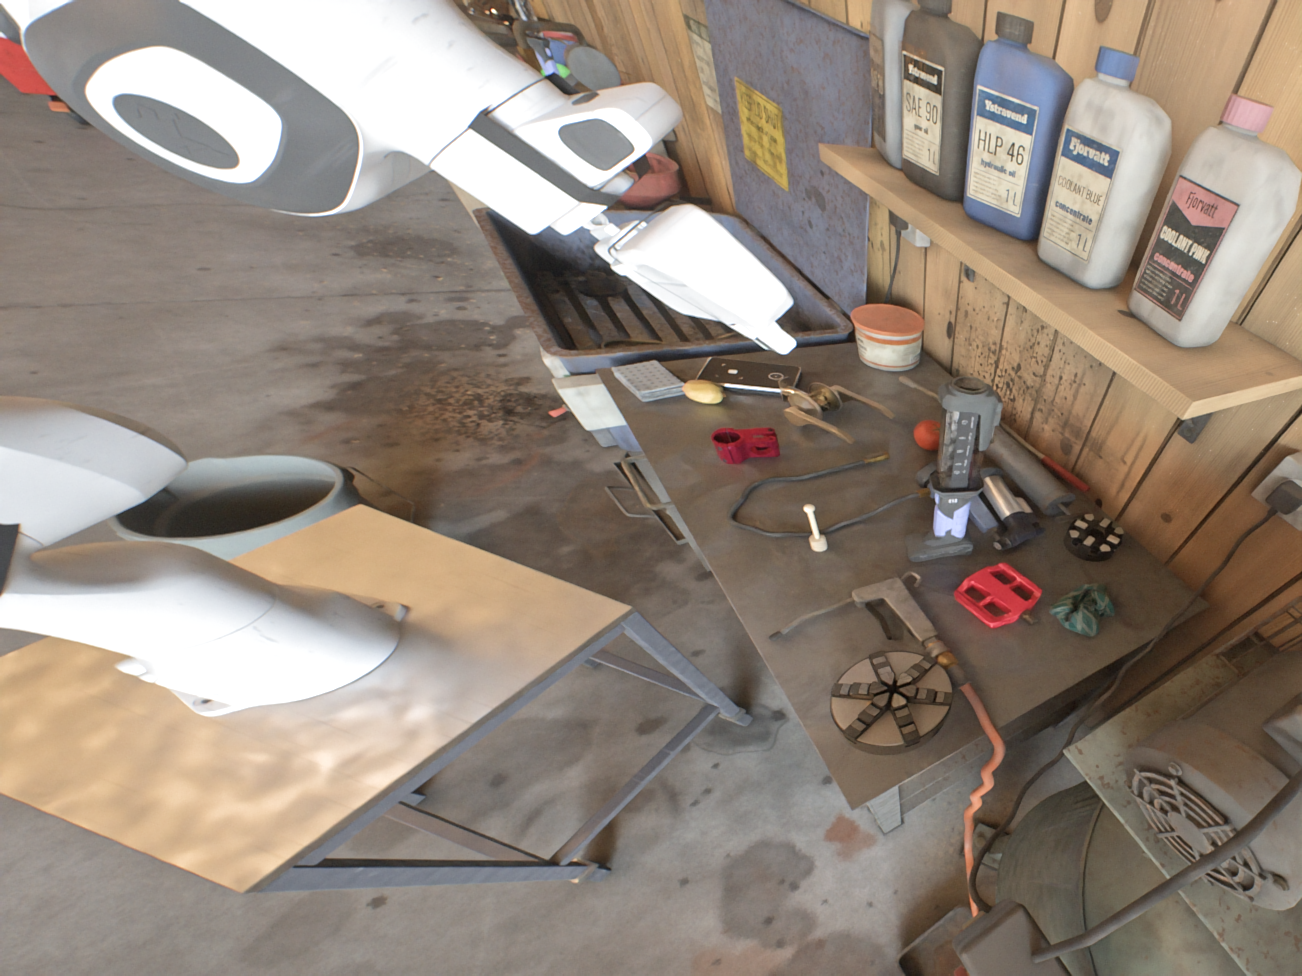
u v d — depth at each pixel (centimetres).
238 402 162.4
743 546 70.9
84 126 246.4
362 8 23.0
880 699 53.0
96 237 198.1
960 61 56.3
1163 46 53.5
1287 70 46.6
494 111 26.6
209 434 153.0
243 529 127.2
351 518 75.3
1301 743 35.7
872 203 109.9
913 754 57.3
